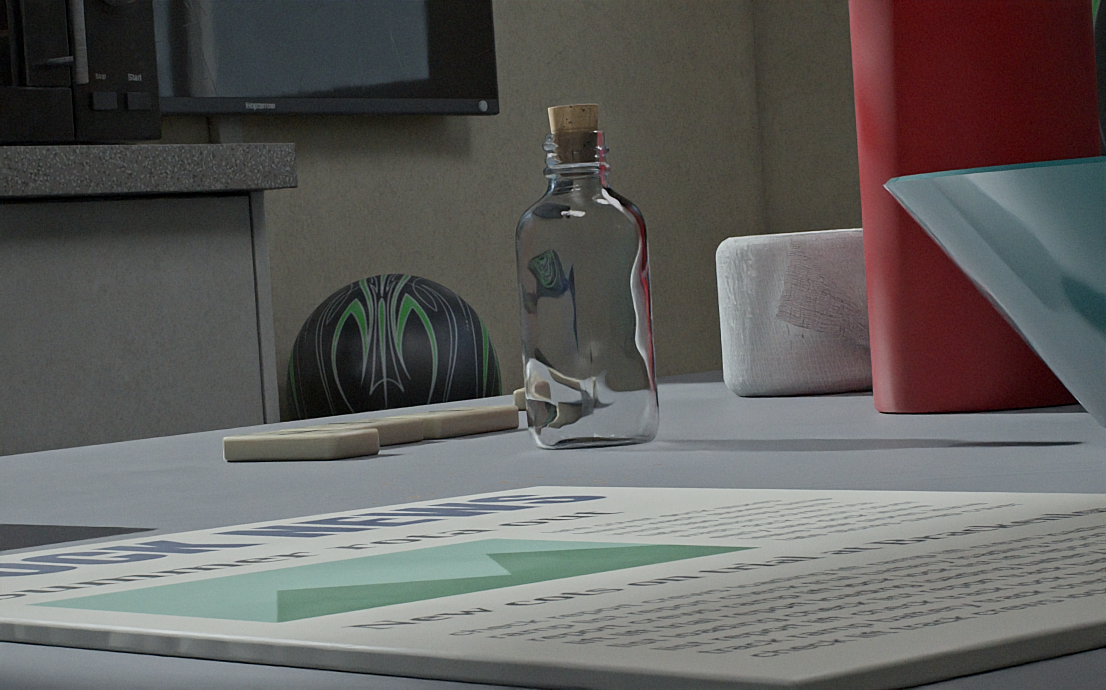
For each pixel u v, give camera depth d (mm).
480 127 4039
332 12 3707
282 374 3711
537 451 922
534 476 813
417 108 3831
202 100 3520
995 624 405
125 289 2680
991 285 819
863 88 994
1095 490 651
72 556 609
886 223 987
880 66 984
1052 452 773
